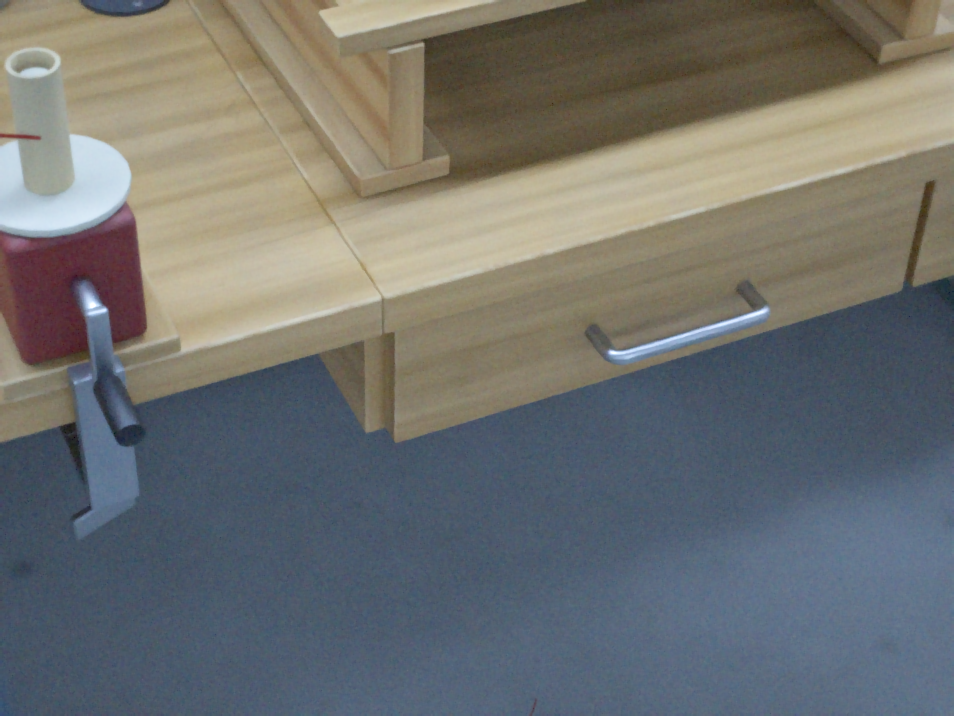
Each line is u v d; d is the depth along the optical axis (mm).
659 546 2008
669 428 2138
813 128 1262
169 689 1854
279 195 1194
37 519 2011
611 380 2192
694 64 1314
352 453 2095
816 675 1889
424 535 2010
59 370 1056
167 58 1301
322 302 1121
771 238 1258
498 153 1233
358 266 1146
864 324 2276
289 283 1133
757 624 1934
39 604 1927
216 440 2104
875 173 1244
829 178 1228
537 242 1167
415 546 1998
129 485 1112
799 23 1355
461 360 1205
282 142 1236
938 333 2268
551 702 1856
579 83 1293
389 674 1875
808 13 1365
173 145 1229
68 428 1146
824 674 1890
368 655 1891
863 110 1279
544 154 1233
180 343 1083
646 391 2180
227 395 2156
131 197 1188
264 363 1118
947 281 2045
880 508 2057
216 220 1174
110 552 1980
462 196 1199
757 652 1908
